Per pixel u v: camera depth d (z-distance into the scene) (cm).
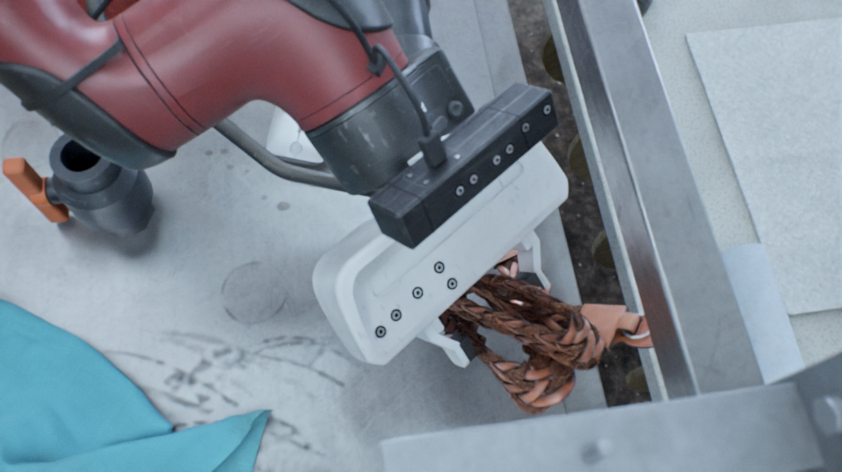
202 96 43.0
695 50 77.5
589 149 73.7
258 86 44.4
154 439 59.3
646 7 79.7
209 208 70.6
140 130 43.1
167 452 59.1
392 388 64.1
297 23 42.2
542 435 27.7
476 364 65.3
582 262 165.1
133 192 62.9
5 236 68.6
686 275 41.4
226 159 72.8
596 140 49.0
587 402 64.9
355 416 63.0
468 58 78.9
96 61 40.6
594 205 171.1
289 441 62.0
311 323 66.3
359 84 43.7
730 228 69.5
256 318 66.3
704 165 72.2
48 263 67.7
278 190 71.6
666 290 41.1
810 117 74.4
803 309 66.0
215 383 63.8
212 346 65.1
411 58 49.0
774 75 76.5
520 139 42.0
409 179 40.2
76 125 42.3
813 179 71.5
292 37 42.4
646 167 44.2
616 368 155.4
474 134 41.4
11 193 70.4
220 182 71.7
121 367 64.0
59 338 64.3
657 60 77.2
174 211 70.3
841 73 76.7
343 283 45.1
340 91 43.6
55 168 59.2
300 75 43.4
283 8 41.8
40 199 63.3
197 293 67.0
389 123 44.6
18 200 70.2
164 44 41.5
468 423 63.2
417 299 48.2
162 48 41.5
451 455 27.3
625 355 156.7
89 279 67.2
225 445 60.2
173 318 66.0
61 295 66.5
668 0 80.6
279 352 65.1
